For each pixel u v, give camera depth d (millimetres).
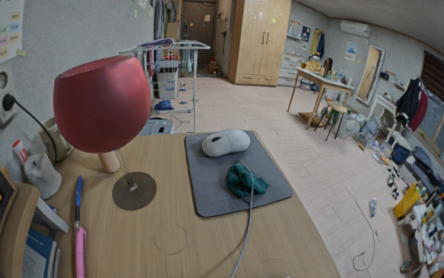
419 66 1020
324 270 145
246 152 358
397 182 1141
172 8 2612
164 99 2360
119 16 730
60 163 256
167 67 2074
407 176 1083
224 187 274
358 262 566
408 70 1329
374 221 807
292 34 3157
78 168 259
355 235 753
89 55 508
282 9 2363
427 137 1110
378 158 1524
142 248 170
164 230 200
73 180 232
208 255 177
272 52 2907
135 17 1052
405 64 1361
